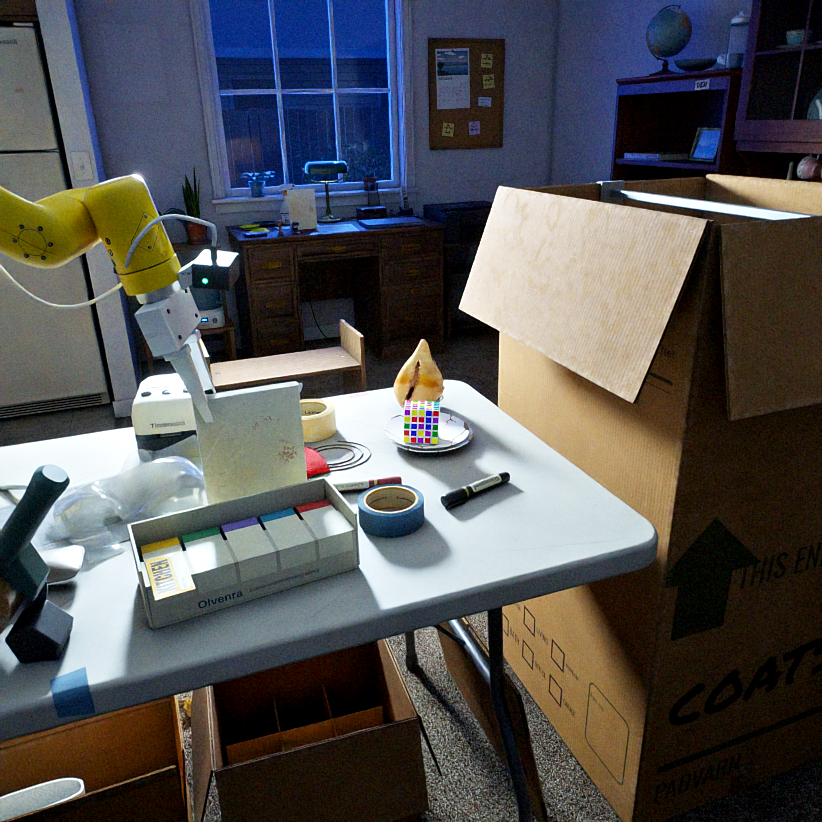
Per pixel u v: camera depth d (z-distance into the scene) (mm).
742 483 1142
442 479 1200
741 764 1441
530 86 4525
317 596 913
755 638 1304
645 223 1046
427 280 4097
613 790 1425
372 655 1545
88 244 872
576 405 1327
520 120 4581
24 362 3327
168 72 3793
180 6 3708
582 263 1165
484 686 1440
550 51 4491
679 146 3595
